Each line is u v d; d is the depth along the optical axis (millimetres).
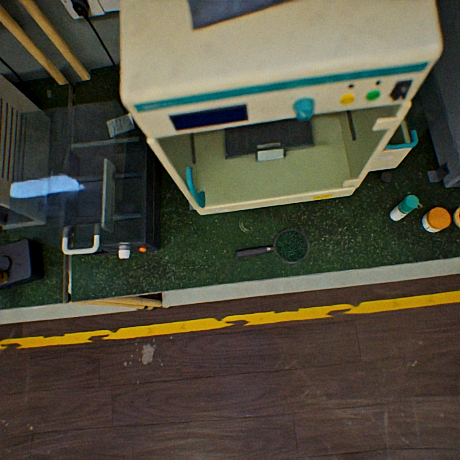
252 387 1524
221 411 1514
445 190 853
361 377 1489
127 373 1590
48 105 1031
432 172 864
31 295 898
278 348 1550
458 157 765
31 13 827
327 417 1467
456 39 732
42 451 1549
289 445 1456
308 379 1509
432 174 856
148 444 1511
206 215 900
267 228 876
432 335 1498
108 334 1640
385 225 848
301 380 1511
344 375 1498
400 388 1463
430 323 1510
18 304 896
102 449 1525
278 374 1525
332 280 1437
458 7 731
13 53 1013
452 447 1398
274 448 1459
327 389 1492
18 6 892
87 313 1509
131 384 1577
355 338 1528
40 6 888
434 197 852
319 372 1511
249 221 885
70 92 1040
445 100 785
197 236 890
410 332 1510
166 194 925
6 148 796
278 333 1564
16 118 843
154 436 1517
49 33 872
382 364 1492
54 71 998
